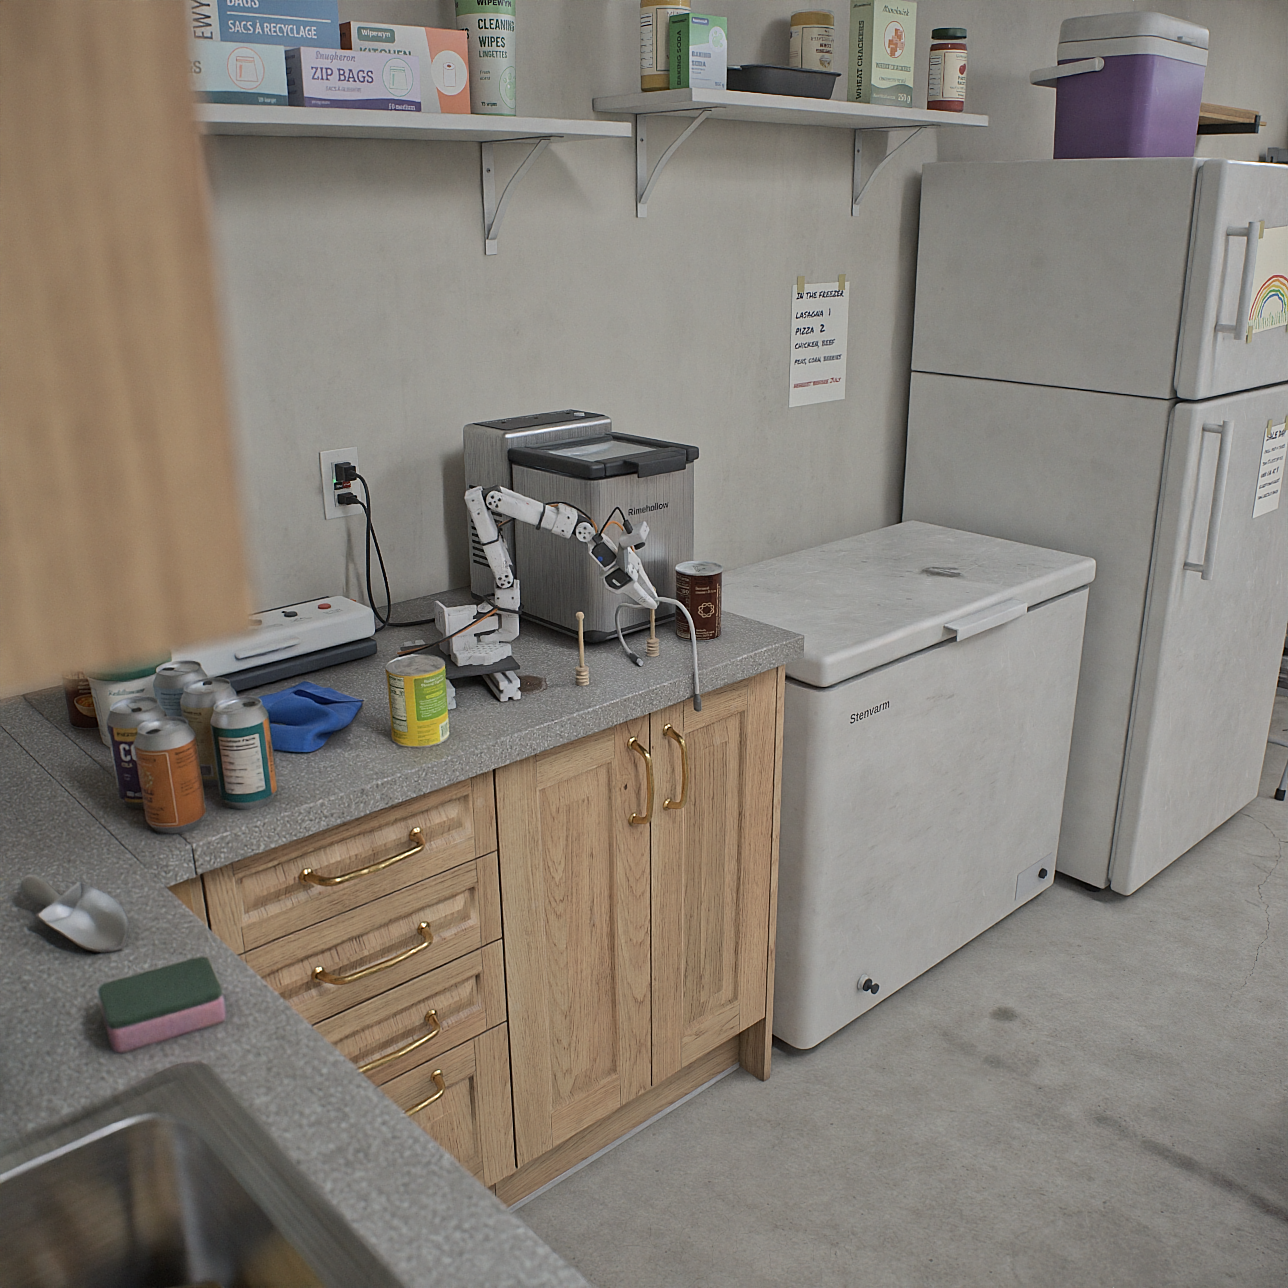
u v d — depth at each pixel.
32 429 0.248
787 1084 2.324
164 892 1.255
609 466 1.877
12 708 1.731
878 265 2.881
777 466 2.809
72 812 1.425
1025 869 2.804
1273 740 3.454
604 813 1.860
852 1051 2.415
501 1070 1.832
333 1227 0.828
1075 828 2.931
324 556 2.077
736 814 2.081
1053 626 2.609
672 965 2.051
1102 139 2.612
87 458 0.257
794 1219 2.004
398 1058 1.626
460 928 1.712
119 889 1.260
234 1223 0.900
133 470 0.264
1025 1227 1.977
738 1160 2.135
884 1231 1.976
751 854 2.124
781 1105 2.269
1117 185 2.493
